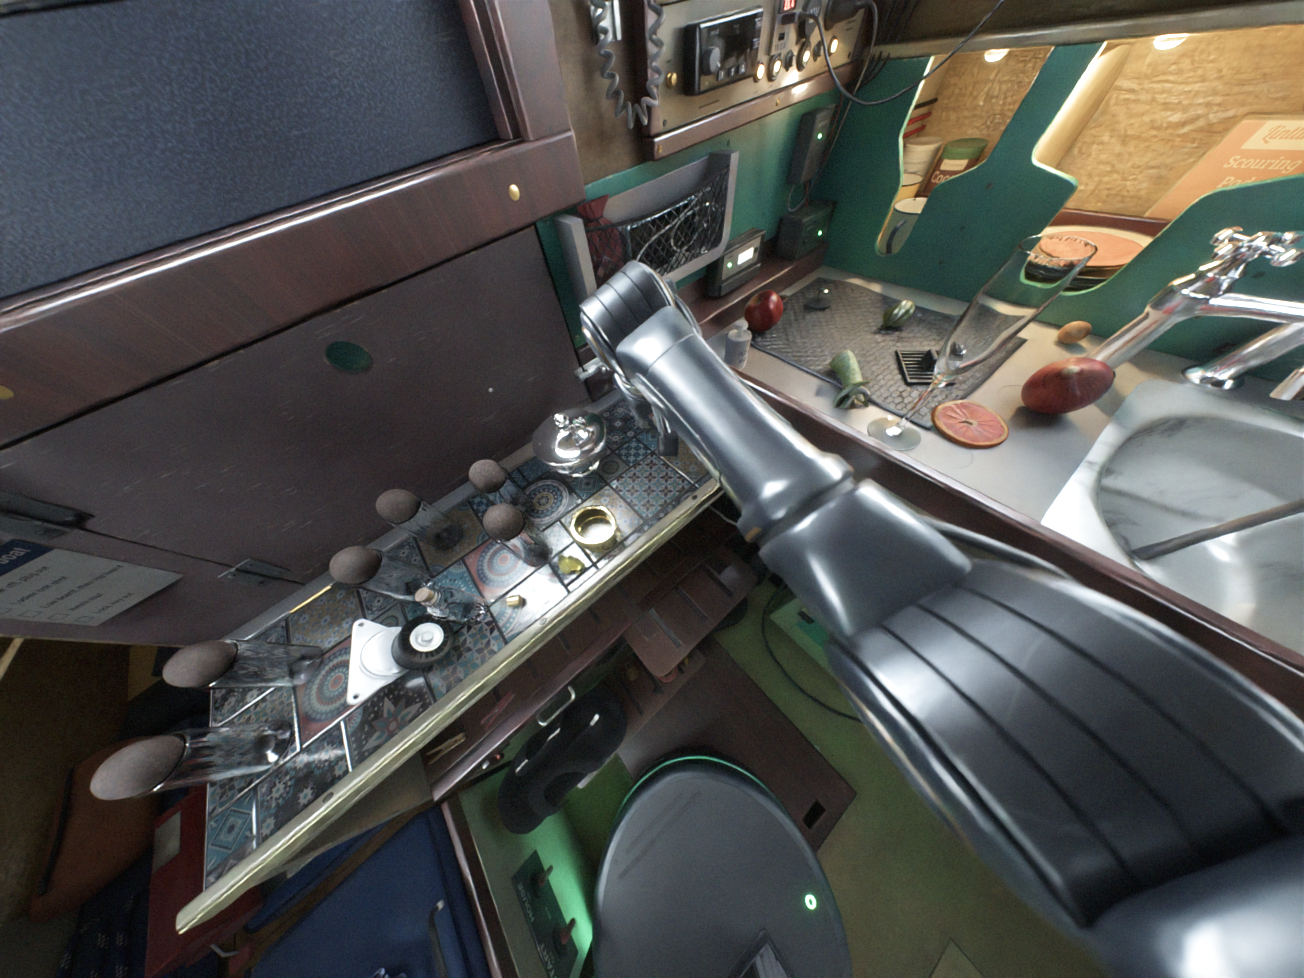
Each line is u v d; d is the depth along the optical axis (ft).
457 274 1.136
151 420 0.901
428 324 1.175
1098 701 0.268
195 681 0.984
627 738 2.538
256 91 0.781
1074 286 1.609
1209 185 1.581
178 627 1.284
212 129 0.776
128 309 0.759
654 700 2.655
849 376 1.540
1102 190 2.037
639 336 0.687
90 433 0.849
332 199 0.895
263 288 0.867
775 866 2.090
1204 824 0.236
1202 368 1.353
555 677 2.025
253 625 1.448
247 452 1.077
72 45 0.635
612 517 1.384
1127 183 1.967
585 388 1.858
